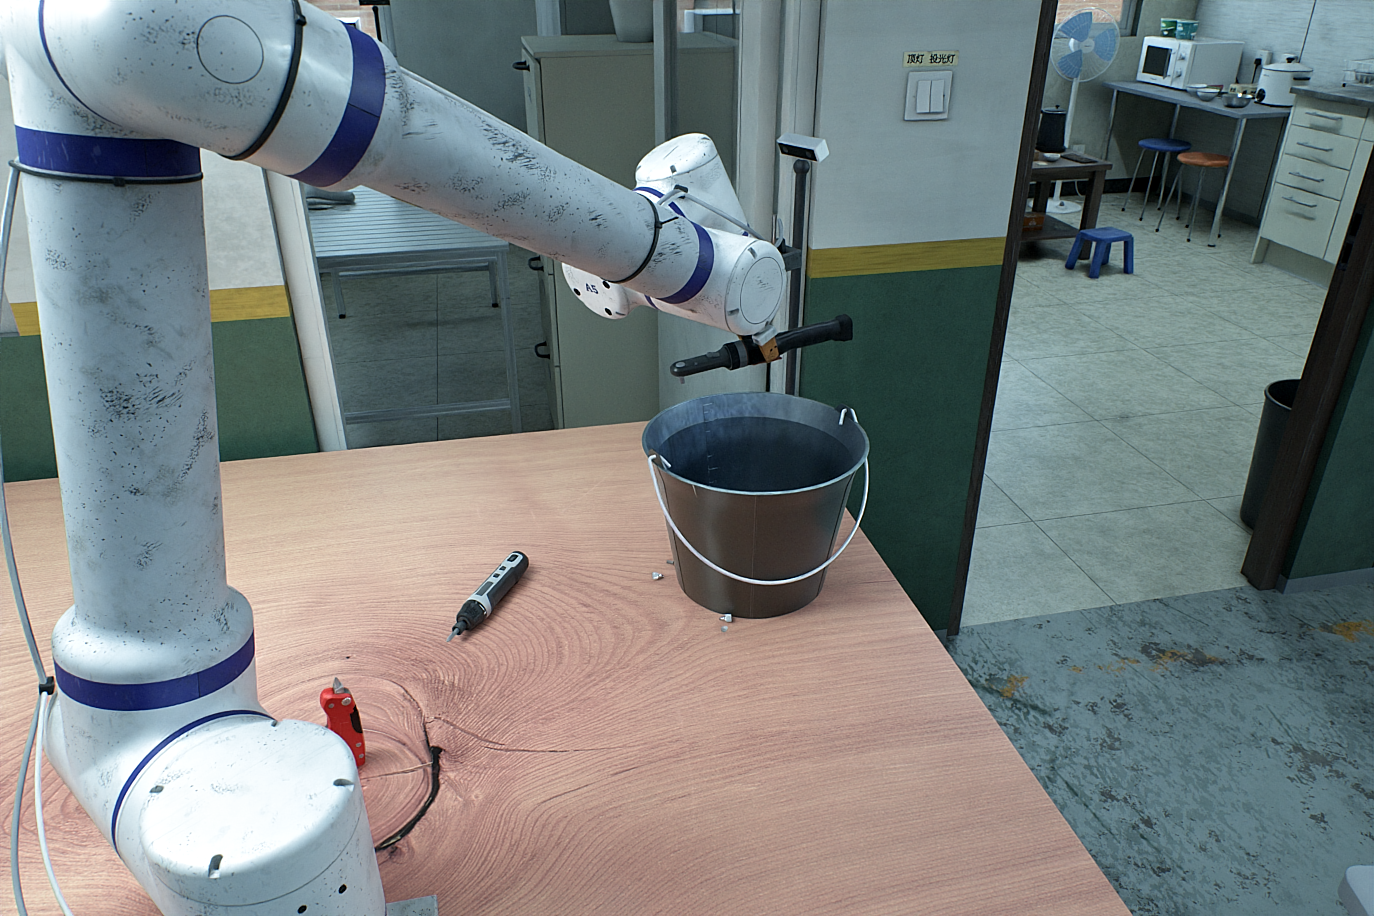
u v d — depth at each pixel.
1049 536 3.012
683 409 1.536
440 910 1.016
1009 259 2.122
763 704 1.284
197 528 0.817
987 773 1.178
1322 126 4.903
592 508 1.720
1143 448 3.517
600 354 3.269
